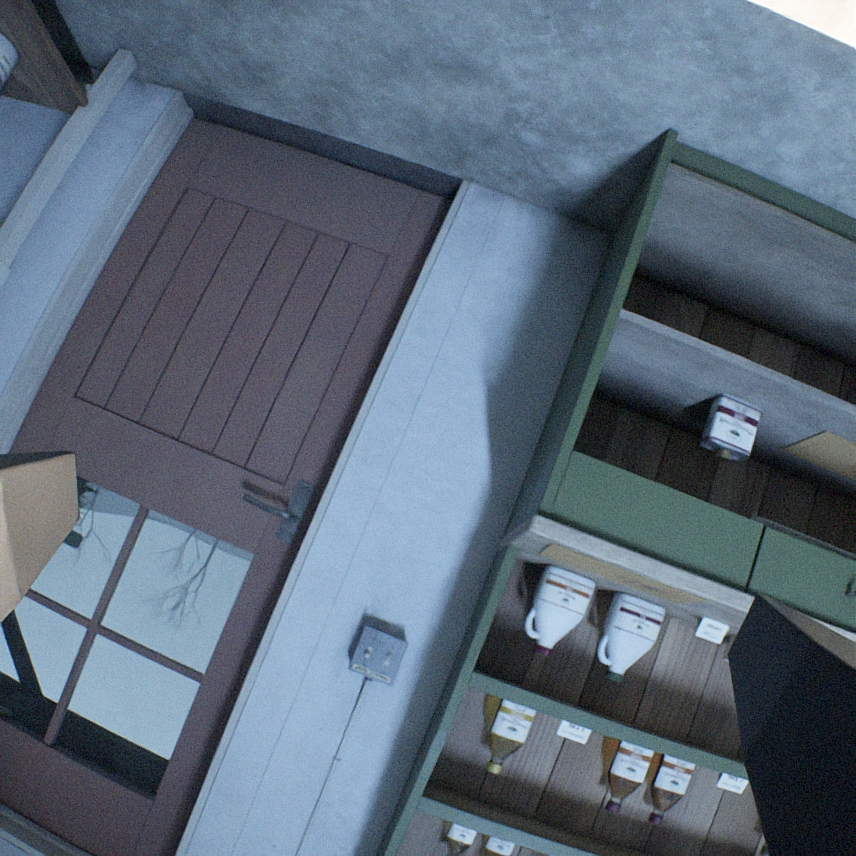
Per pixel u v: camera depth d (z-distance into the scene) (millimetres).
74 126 1770
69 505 87
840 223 1434
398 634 1638
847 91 1140
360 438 1743
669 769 1484
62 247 1836
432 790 1477
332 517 1696
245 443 1847
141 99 1957
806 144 1309
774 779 68
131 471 1808
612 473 1257
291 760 1560
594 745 1578
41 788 1603
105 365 1882
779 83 1198
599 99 1438
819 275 1521
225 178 2017
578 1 1209
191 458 1822
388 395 1771
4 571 75
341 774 1557
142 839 1589
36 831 1544
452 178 1932
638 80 1342
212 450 1841
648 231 1643
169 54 1802
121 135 1926
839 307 1598
